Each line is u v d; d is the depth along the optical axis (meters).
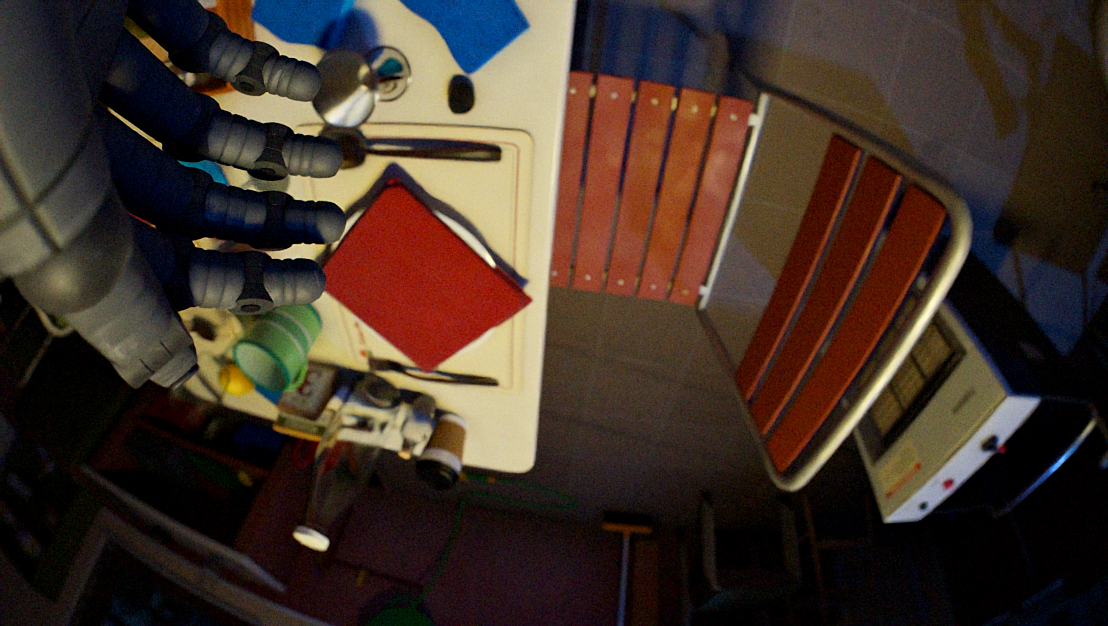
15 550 1.205
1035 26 0.578
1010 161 0.868
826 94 0.914
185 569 1.764
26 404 1.743
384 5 0.310
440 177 0.413
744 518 2.280
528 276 0.484
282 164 0.111
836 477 1.962
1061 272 1.035
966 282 0.784
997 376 0.525
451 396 0.632
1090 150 0.717
